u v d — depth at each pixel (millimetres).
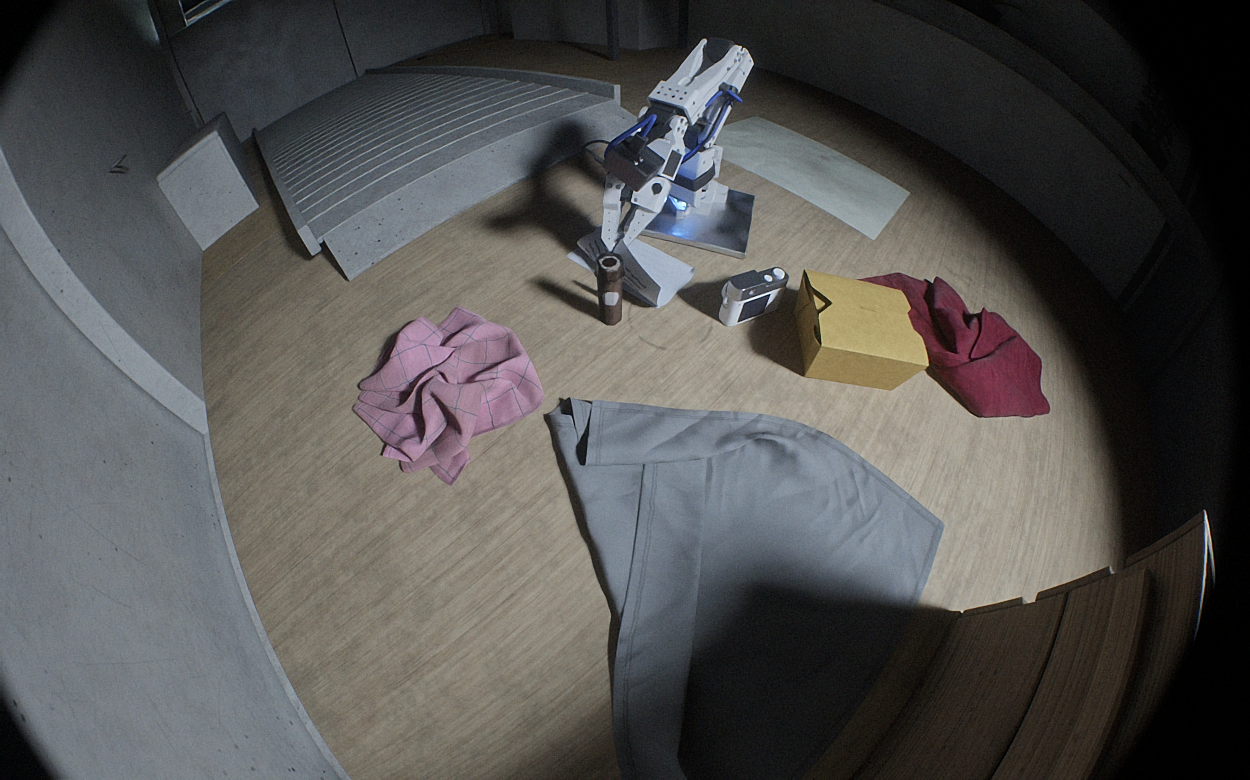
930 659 212
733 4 969
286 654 254
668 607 271
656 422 354
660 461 333
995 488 282
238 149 875
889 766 147
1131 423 255
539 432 367
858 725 198
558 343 421
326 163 723
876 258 479
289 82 1348
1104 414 286
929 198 593
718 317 428
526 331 434
